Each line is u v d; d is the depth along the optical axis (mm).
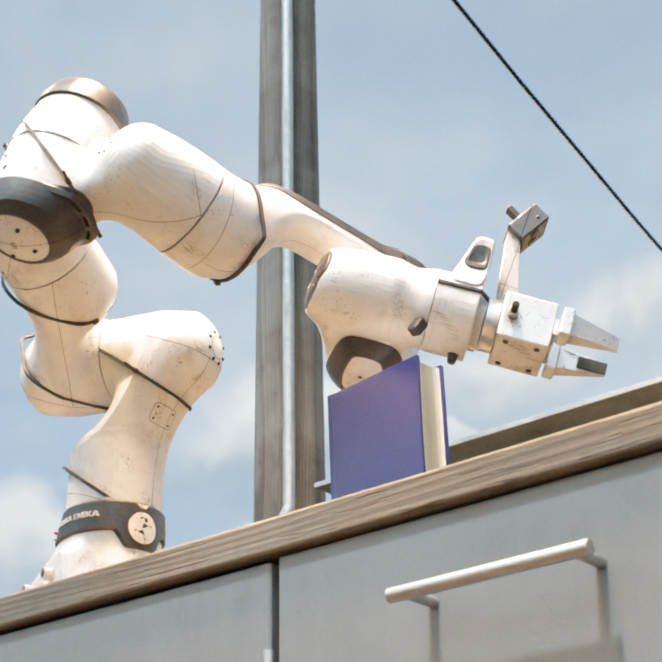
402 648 1219
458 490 1221
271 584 1335
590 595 1124
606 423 1151
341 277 1625
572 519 1155
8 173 1584
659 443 1120
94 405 1871
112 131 1652
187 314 1850
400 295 1620
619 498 1135
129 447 1795
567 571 1143
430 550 1233
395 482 1267
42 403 1889
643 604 1093
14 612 1531
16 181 1568
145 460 1800
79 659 1461
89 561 1730
